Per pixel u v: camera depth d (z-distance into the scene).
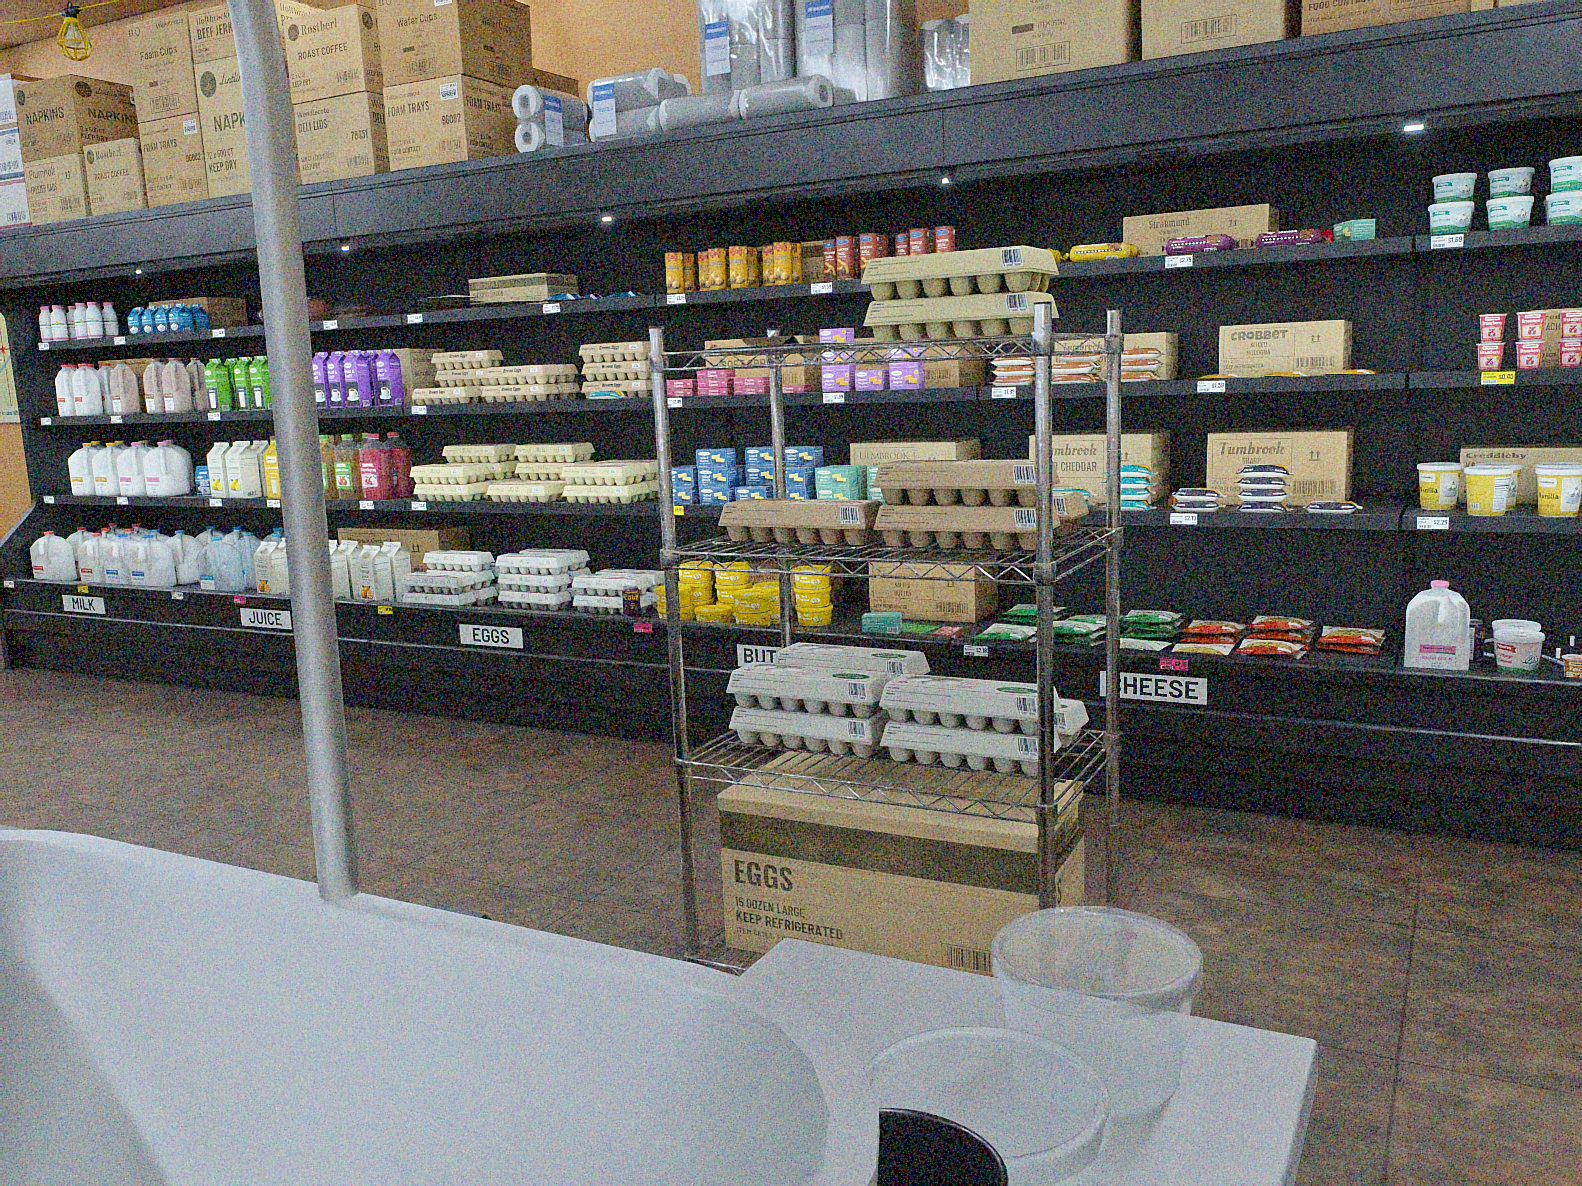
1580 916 2.877
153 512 6.786
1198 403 4.202
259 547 5.524
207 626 5.508
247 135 0.236
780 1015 0.205
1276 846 3.356
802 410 4.884
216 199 5.083
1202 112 3.340
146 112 5.226
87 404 6.139
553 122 4.442
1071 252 3.871
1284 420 4.087
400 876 3.401
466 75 4.463
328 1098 0.251
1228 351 3.906
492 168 4.433
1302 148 3.760
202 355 6.395
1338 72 3.178
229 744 4.750
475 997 0.237
